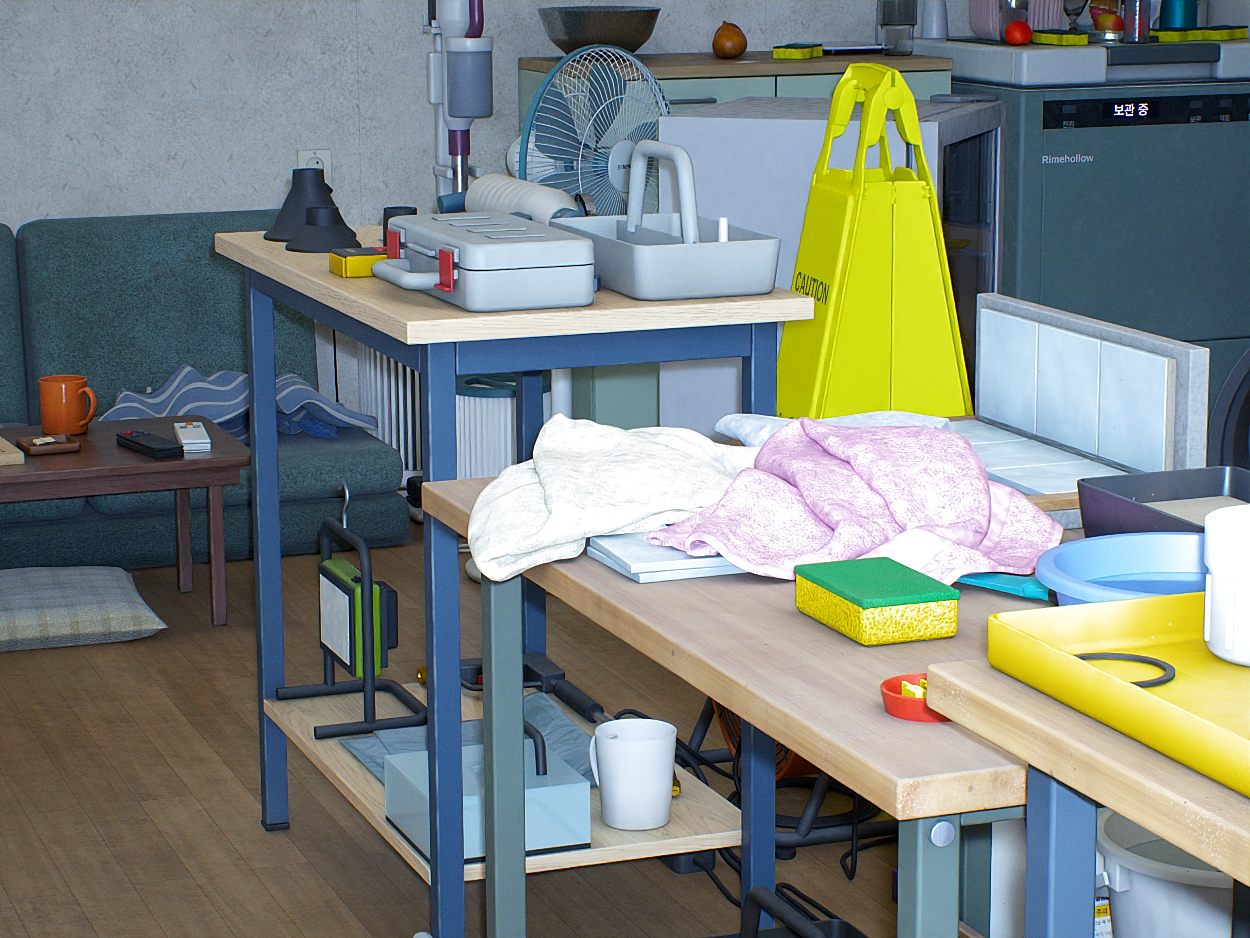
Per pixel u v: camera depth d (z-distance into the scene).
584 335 3.028
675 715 4.335
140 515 5.290
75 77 5.889
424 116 6.164
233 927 3.458
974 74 6.108
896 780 1.608
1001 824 3.222
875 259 4.088
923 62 6.040
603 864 3.672
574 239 3.011
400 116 6.146
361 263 3.261
